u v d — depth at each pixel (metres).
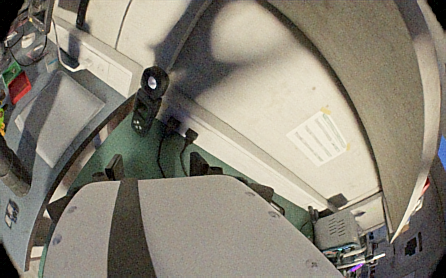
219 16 0.233
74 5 0.159
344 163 0.428
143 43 0.291
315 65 0.260
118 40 0.282
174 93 0.356
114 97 0.335
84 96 0.251
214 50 0.289
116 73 0.303
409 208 0.093
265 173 0.458
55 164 0.167
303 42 0.234
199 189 0.069
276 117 0.376
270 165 0.444
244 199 0.064
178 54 0.306
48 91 0.183
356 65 0.105
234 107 0.382
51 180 0.148
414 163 0.058
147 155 0.327
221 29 0.253
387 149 0.153
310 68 0.268
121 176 0.112
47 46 0.184
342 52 0.117
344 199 0.590
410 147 0.061
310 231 0.547
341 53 0.123
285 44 0.248
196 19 0.224
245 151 0.412
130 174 0.279
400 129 0.073
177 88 0.373
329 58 0.200
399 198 0.142
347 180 0.486
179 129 0.395
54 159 0.166
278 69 0.290
